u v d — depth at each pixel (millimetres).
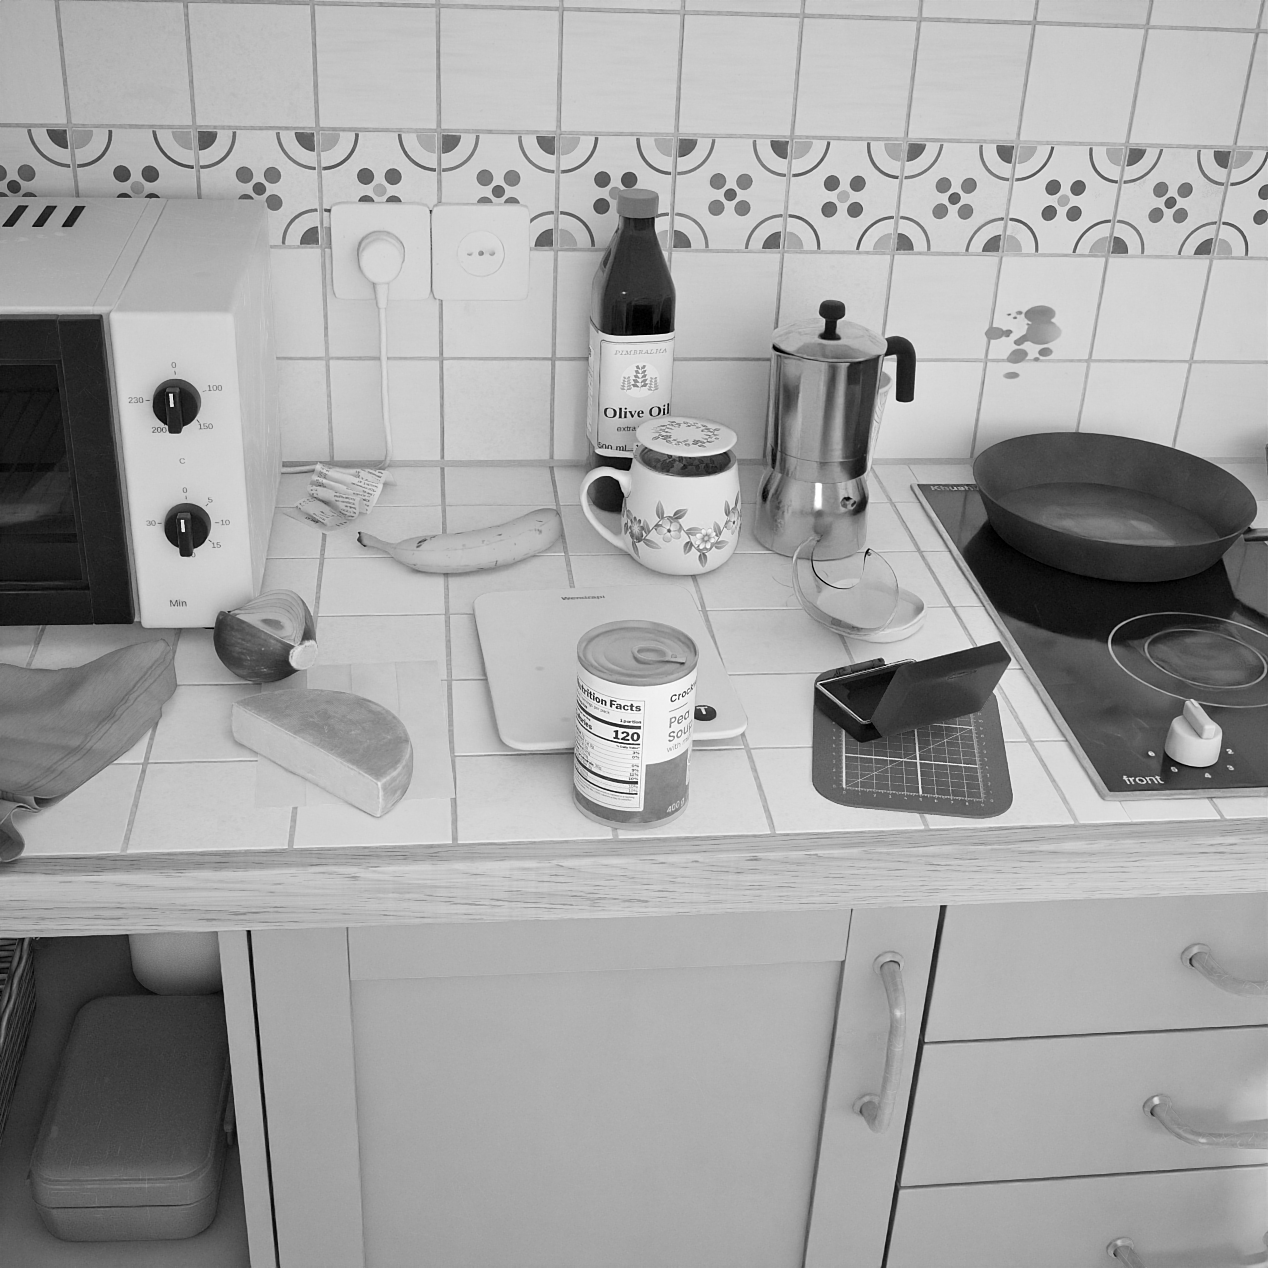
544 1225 1233
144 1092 1312
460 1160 1193
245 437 1197
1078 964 1159
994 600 1358
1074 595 1372
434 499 1495
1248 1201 1297
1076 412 1609
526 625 1262
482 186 1444
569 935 1098
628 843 1057
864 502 1418
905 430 1598
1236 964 1176
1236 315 1580
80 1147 1259
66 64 1359
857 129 1457
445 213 1443
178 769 1108
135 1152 1258
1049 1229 1286
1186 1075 1223
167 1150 1261
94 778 1095
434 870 1030
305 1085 1134
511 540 1364
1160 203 1519
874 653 1285
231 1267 1261
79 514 1187
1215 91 1476
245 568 1220
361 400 1524
